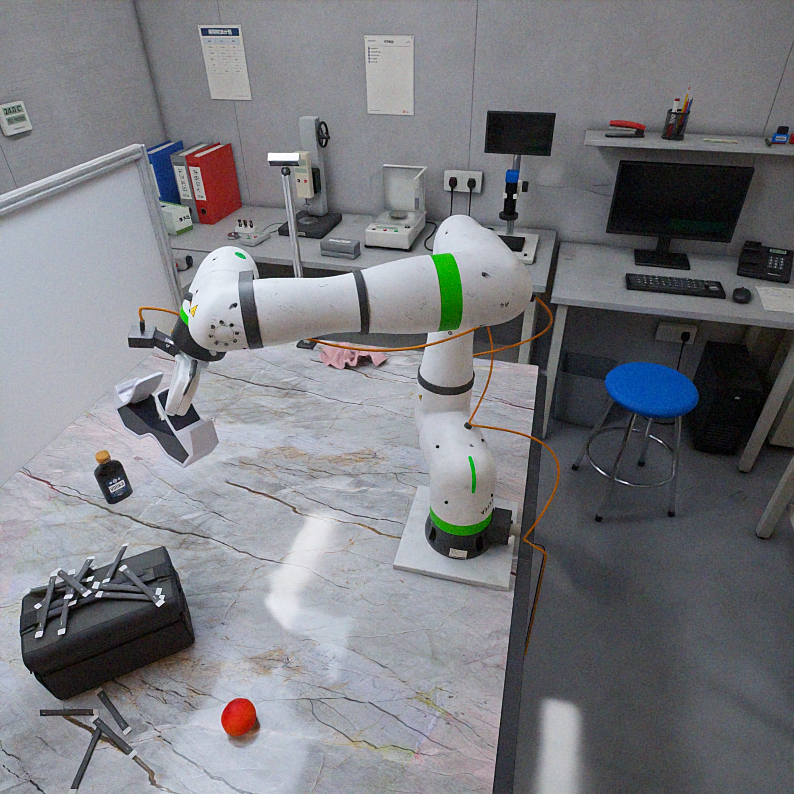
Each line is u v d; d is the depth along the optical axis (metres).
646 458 2.587
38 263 1.479
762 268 2.351
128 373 1.871
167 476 1.478
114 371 1.808
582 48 2.260
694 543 2.198
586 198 2.575
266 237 2.645
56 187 1.467
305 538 1.306
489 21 2.296
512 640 1.100
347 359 1.850
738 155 2.319
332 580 1.214
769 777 1.555
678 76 2.225
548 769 1.581
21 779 0.918
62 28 2.299
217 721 0.986
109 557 1.272
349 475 1.469
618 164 2.460
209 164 2.724
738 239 2.496
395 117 2.605
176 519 1.359
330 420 1.654
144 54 2.744
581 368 2.797
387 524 1.336
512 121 2.297
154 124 2.881
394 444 1.564
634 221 2.447
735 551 2.164
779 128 2.129
